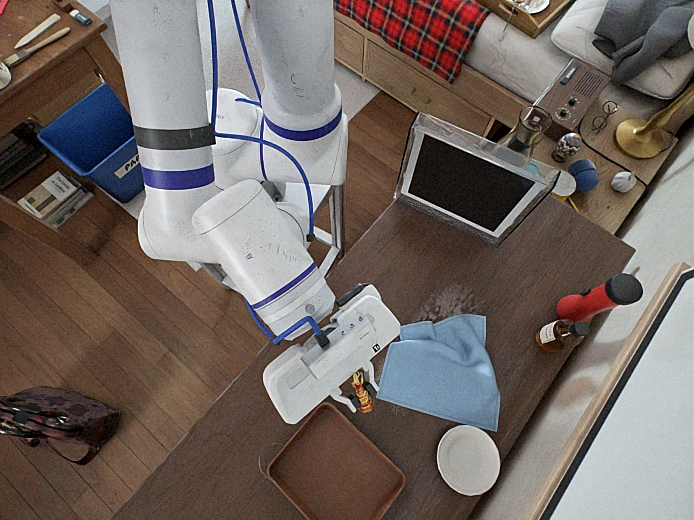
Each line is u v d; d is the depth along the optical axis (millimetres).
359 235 1837
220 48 2193
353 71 2150
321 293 520
